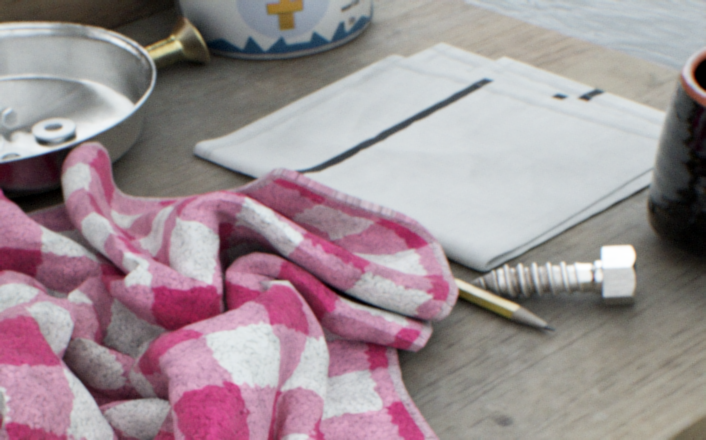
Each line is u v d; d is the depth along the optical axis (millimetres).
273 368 424
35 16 688
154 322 476
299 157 598
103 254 555
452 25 689
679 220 497
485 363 486
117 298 485
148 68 608
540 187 562
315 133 614
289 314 444
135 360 469
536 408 466
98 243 501
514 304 501
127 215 568
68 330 432
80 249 504
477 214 551
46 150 557
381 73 654
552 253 533
